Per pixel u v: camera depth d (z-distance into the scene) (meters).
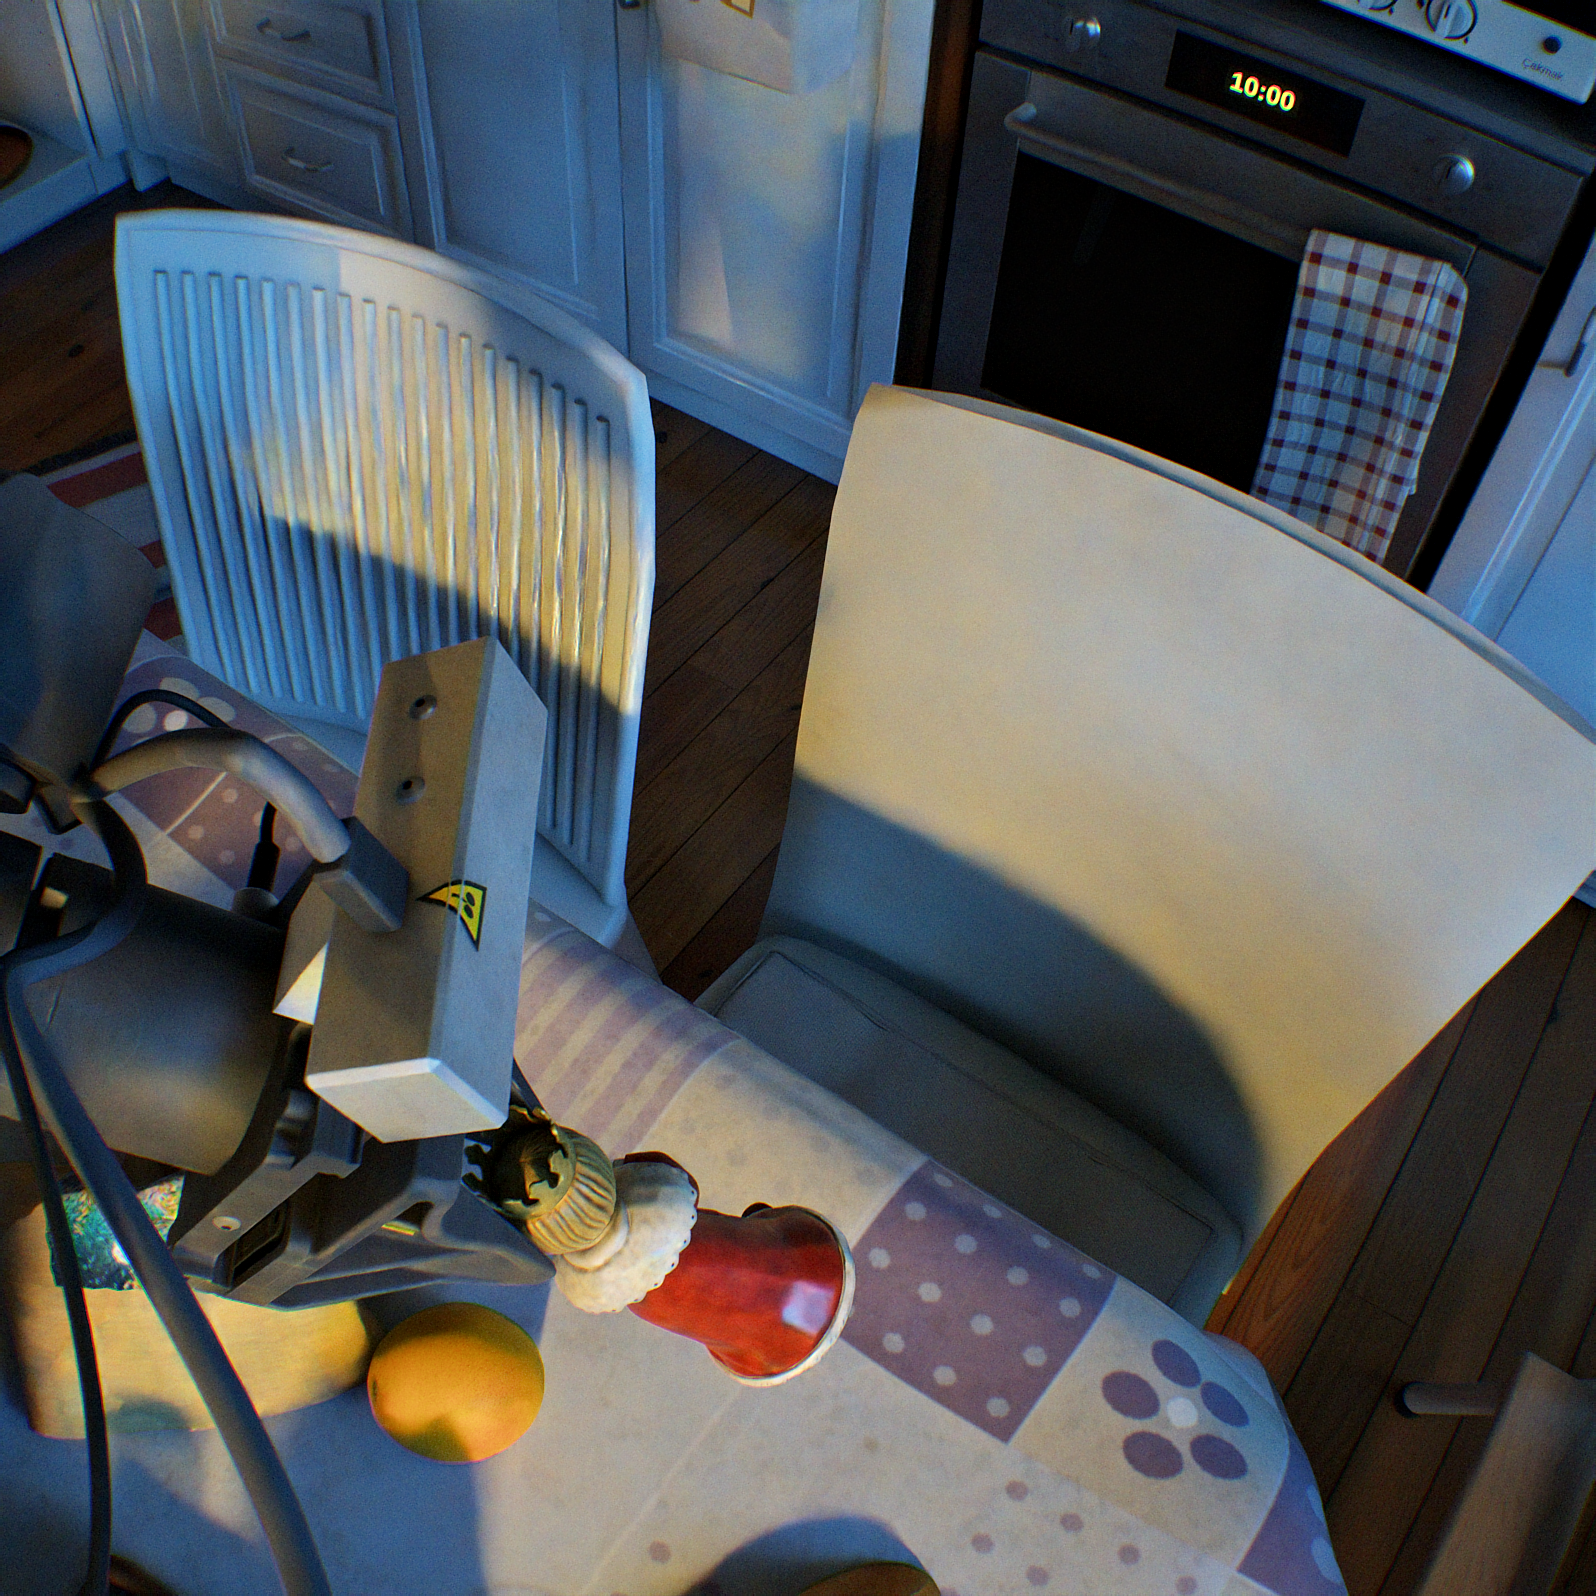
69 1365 0.533
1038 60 1.373
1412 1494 1.235
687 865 1.638
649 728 1.755
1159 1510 0.538
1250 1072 0.857
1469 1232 1.399
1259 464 1.429
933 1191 0.629
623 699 0.926
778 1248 0.427
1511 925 0.718
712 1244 0.405
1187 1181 0.935
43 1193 0.209
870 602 0.862
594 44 1.661
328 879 0.219
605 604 0.898
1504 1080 1.508
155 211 0.866
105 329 2.228
